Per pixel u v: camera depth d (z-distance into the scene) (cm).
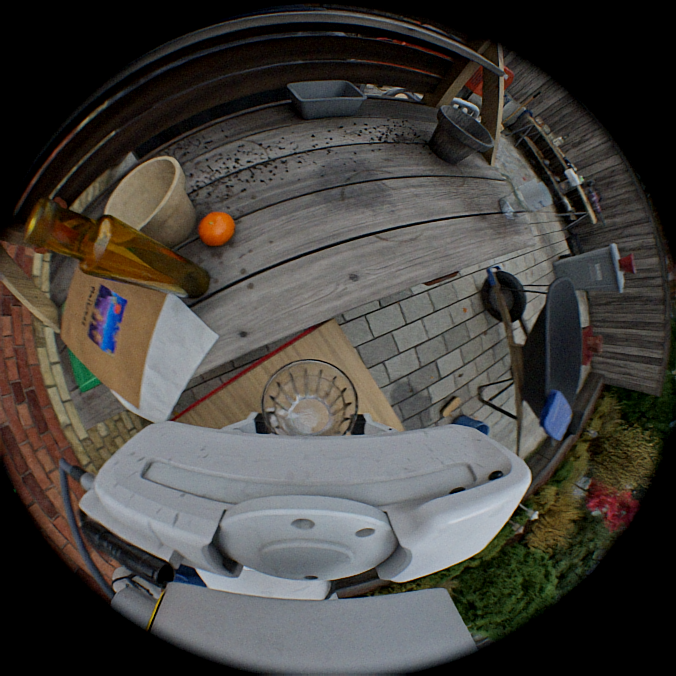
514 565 87.5
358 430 13.9
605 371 150.1
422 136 27.1
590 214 88.8
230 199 24.3
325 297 27.4
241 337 26.3
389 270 28.2
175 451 7.0
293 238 26.2
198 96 13.2
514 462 5.3
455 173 28.6
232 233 23.6
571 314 75.7
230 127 22.1
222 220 21.4
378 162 26.6
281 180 25.0
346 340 42.5
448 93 19.9
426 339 127.8
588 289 106.3
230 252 25.2
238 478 6.5
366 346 122.6
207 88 12.2
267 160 24.4
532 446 164.7
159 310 23.8
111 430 67.9
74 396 21.3
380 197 27.2
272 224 25.6
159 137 47.2
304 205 25.9
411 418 131.0
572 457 141.3
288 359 41.3
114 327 22.4
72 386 21.1
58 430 31.7
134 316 23.0
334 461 8.1
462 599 87.3
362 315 121.4
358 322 120.9
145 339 23.6
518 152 135.2
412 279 28.8
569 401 78.7
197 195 23.1
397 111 25.8
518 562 92.4
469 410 138.5
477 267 130.0
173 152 20.9
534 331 77.7
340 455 8.5
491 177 30.0
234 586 10.1
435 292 126.1
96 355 21.9
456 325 130.8
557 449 141.5
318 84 18.3
